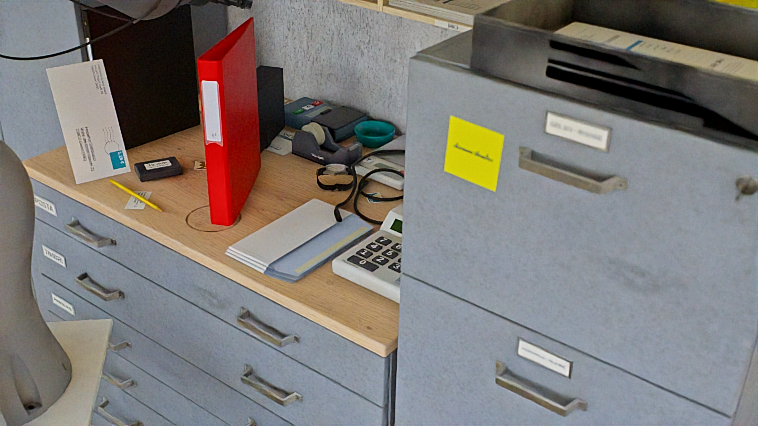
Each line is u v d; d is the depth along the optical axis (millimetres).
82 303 1904
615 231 1007
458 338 1230
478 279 1165
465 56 1099
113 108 1794
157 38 1859
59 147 1908
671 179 939
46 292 1994
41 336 1395
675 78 908
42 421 1372
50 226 1863
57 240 1865
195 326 1652
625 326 1048
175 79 1931
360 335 1362
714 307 966
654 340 1030
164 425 1883
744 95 871
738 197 872
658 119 936
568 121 988
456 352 1244
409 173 1169
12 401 1342
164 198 1721
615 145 965
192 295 1617
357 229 1611
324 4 1997
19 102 2150
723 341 975
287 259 1520
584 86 975
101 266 1789
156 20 1842
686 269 969
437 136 1116
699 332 989
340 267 1477
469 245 1152
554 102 992
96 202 1706
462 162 1106
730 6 1088
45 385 1390
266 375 1566
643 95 936
